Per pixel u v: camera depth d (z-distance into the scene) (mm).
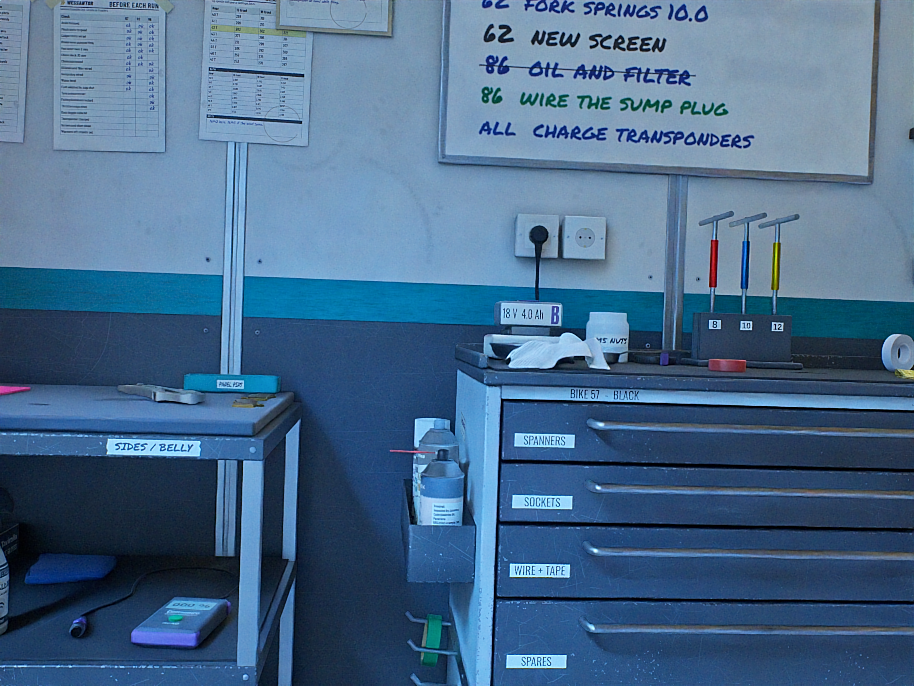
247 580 1199
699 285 1857
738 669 1305
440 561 1319
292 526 1733
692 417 1292
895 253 1890
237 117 1772
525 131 1805
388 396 1811
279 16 1769
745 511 1301
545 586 1280
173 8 1762
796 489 1267
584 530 1282
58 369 1759
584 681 1287
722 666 1303
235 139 1773
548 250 1785
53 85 1747
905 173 1888
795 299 1874
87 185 1756
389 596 1819
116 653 1217
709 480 1296
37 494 1760
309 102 1783
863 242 1883
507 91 1800
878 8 1858
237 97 1771
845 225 1880
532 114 1805
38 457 1759
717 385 1288
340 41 1789
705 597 1299
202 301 1778
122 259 1764
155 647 1241
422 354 1815
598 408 1281
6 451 1169
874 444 1314
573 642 1284
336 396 1803
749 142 1842
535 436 1274
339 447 1805
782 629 1268
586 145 1815
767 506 1303
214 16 1765
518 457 1273
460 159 1796
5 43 1735
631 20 1817
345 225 1797
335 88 1790
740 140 1840
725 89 1836
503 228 1823
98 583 1531
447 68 1790
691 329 1858
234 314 1782
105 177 1758
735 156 1840
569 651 1284
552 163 1811
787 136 1848
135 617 1365
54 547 1765
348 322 1802
